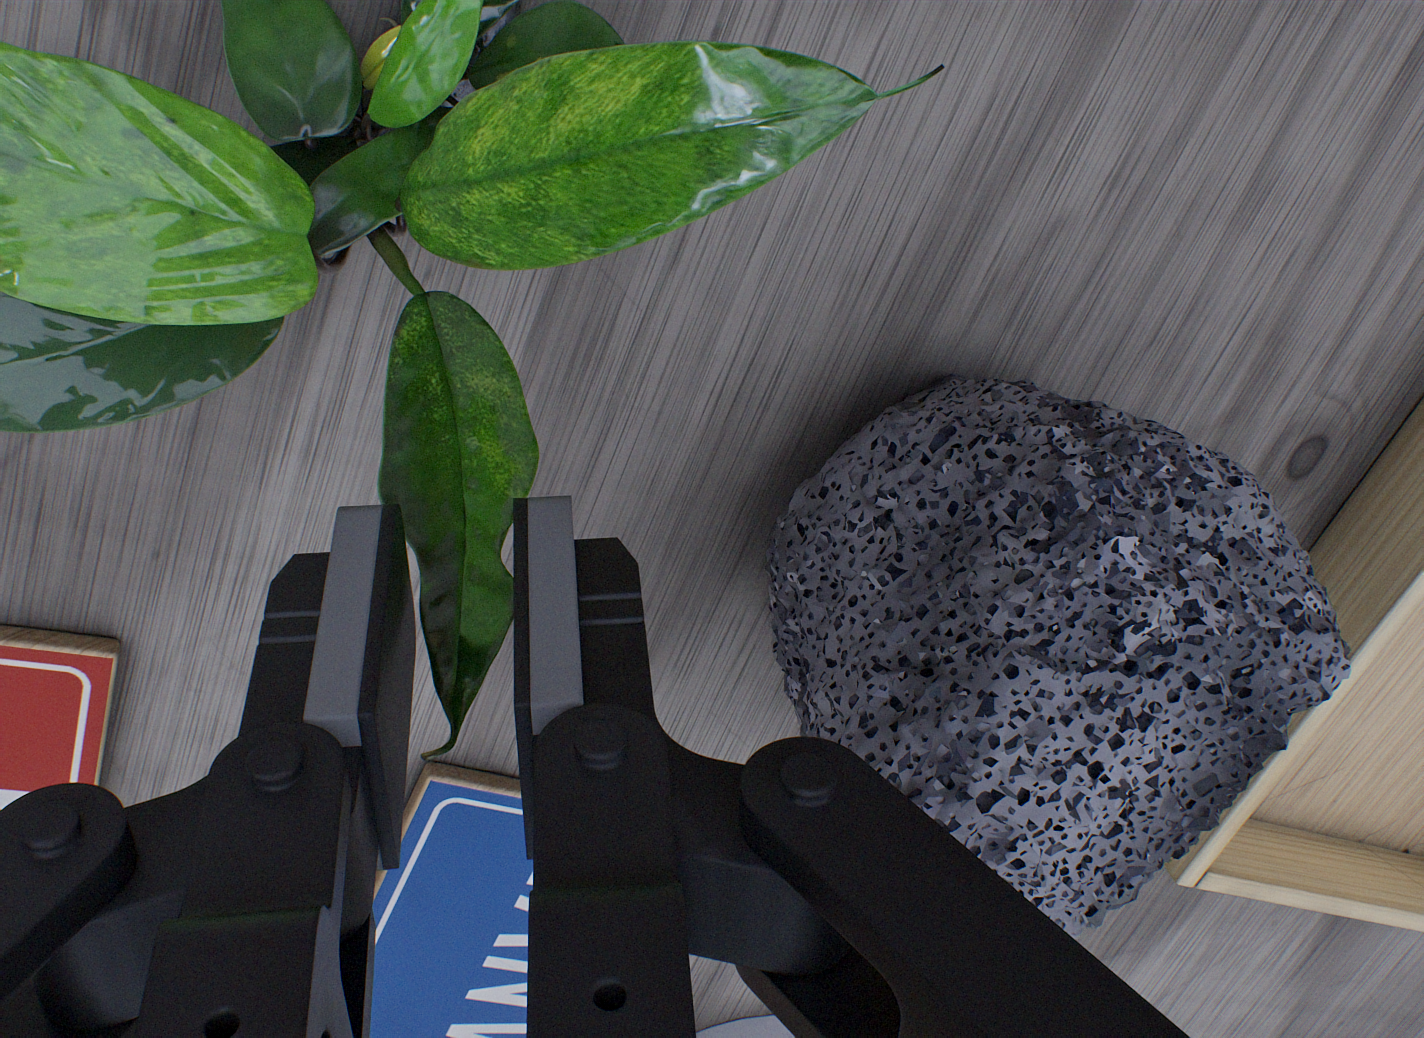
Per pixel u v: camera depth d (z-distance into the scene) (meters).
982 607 0.282
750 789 0.131
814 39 0.305
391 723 0.152
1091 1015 0.112
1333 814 0.467
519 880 0.410
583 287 0.325
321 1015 0.112
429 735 0.386
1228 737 0.285
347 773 0.134
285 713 0.145
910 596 0.297
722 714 0.402
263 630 0.155
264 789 0.130
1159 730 0.281
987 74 0.316
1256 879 0.431
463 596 0.178
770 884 0.131
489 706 0.385
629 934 0.112
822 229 0.328
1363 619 0.386
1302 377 0.376
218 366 0.261
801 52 0.306
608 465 0.351
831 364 0.348
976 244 0.338
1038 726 0.273
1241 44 0.323
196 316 0.225
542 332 0.329
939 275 0.340
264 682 0.149
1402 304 0.370
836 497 0.322
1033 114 0.323
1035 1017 0.112
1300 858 0.452
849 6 0.302
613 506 0.358
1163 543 0.283
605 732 0.134
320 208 0.252
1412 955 0.527
